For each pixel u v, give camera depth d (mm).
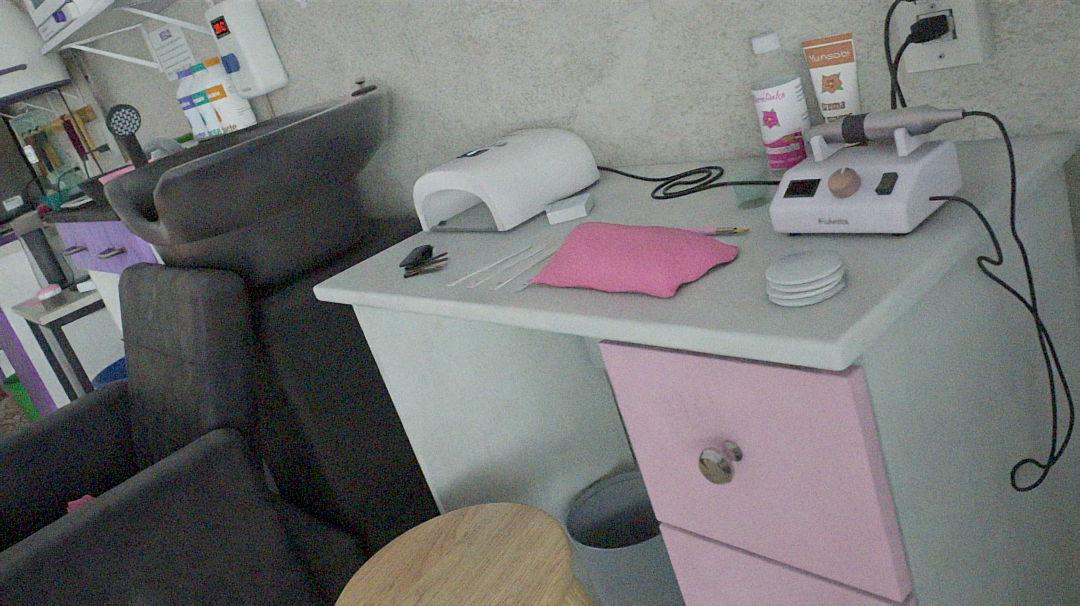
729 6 1040
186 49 2243
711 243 788
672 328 700
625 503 1498
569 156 1185
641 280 772
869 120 762
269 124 1735
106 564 1152
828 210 751
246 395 1340
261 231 1384
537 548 1024
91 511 1152
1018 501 803
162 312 1419
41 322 2478
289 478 1673
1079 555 903
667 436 801
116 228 1913
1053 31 807
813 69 927
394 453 1581
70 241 2318
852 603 722
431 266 1075
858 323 607
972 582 751
